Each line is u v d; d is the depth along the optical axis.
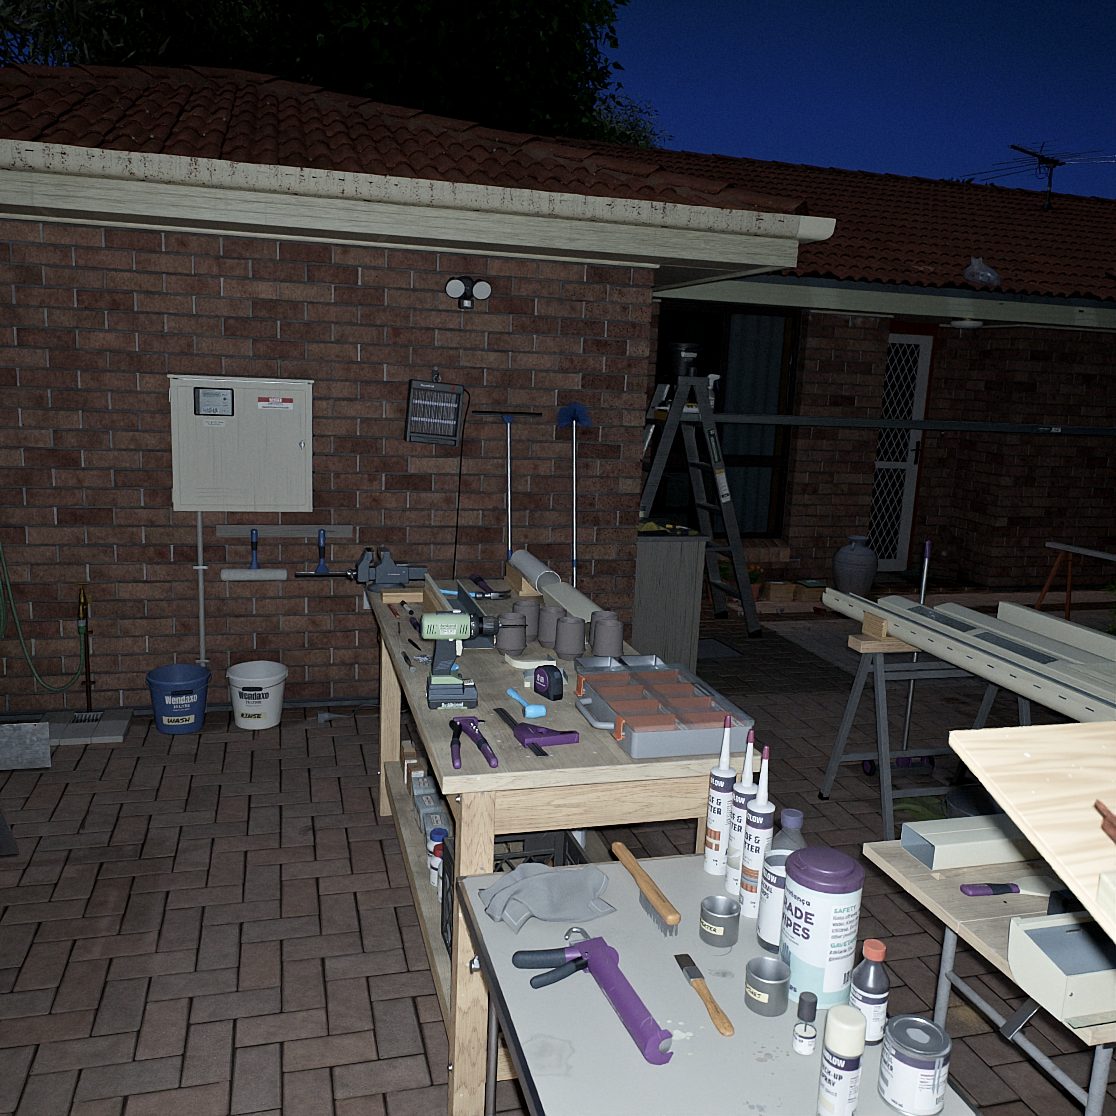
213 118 4.633
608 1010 1.539
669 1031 1.496
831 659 6.093
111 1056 2.385
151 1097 2.260
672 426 6.133
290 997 2.636
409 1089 2.323
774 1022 1.528
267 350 4.479
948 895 1.736
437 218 4.080
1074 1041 2.605
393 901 3.128
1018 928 1.482
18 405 4.255
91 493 4.400
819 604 7.588
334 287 4.502
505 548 4.958
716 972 1.650
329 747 4.347
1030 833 0.842
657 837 3.644
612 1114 1.323
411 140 4.839
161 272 4.310
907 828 1.910
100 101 4.598
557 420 4.836
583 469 4.985
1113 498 8.559
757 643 6.385
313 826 3.617
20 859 3.282
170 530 4.520
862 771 4.355
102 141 3.906
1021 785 0.887
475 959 1.880
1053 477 8.350
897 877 1.815
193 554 4.566
